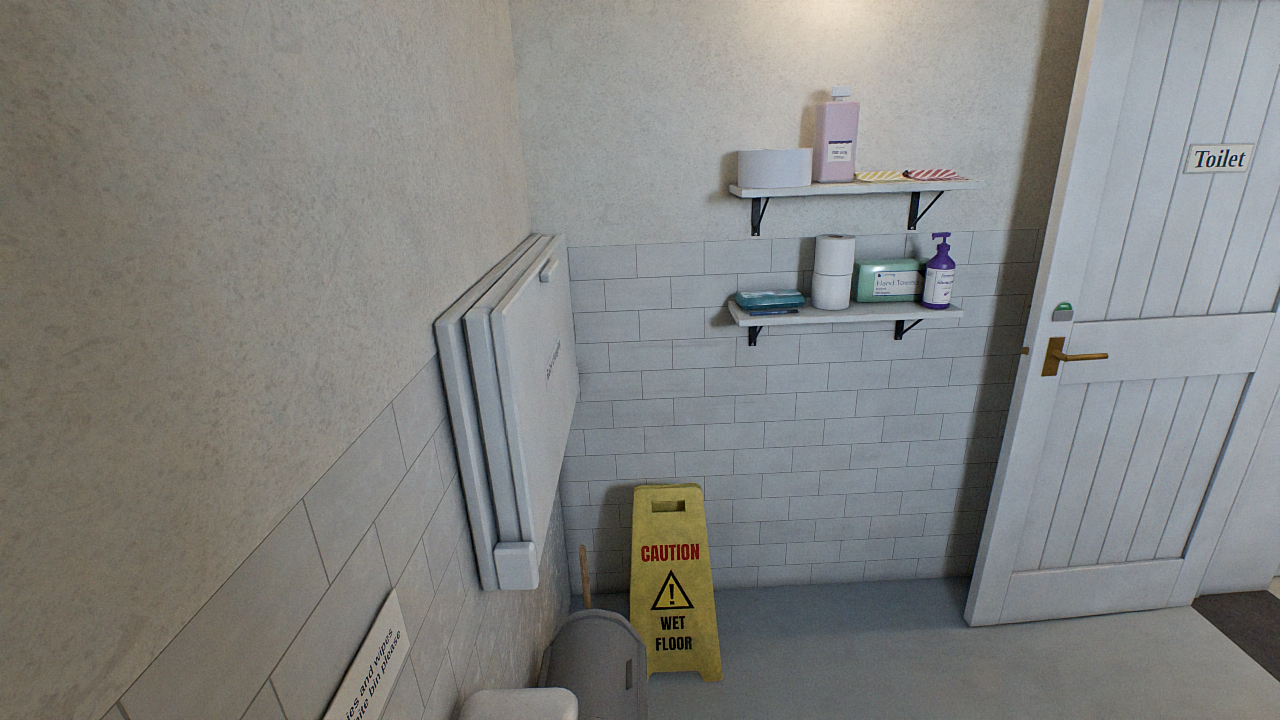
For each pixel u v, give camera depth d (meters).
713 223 1.640
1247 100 1.330
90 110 0.308
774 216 1.634
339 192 0.578
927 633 1.884
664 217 1.632
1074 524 1.769
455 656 0.855
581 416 1.857
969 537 2.054
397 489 0.686
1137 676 1.683
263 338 0.451
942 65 1.495
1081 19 1.456
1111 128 1.330
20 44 0.270
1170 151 1.367
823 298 1.576
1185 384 1.608
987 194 1.617
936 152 1.575
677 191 1.606
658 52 1.479
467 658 0.909
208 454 0.387
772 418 1.868
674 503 1.751
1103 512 1.759
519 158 1.501
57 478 0.282
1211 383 1.610
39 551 0.271
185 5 0.378
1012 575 1.817
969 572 2.113
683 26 1.457
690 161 1.578
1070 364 1.551
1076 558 1.821
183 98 0.376
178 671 0.351
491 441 0.919
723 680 1.757
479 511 0.929
